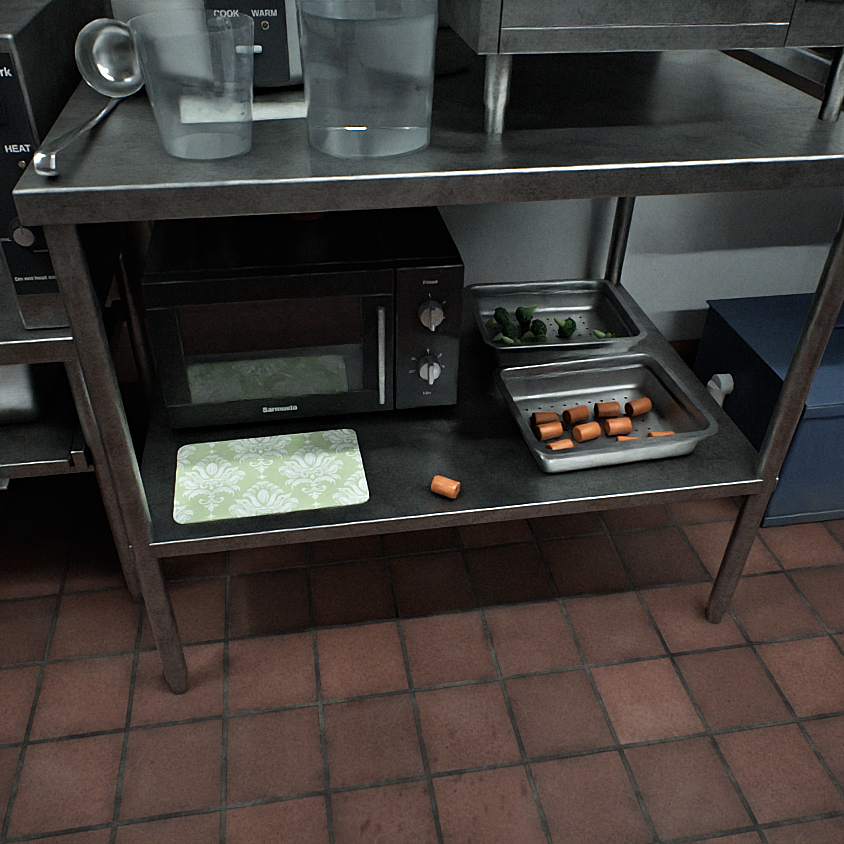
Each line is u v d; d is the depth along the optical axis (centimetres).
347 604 155.3
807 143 99.5
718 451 137.2
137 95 111.6
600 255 192.7
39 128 104.0
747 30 94.5
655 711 137.7
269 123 102.4
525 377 146.6
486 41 90.3
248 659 144.8
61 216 85.0
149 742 131.5
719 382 181.0
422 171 89.3
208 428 140.0
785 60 146.3
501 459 134.5
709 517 176.6
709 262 199.0
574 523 174.3
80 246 90.5
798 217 195.6
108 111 103.8
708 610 152.7
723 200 189.5
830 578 162.8
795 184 97.4
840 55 102.7
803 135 102.1
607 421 138.7
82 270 91.7
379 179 88.4
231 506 123.9
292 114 105.4
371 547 167.6
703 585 160.7
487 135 99.9
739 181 95.9
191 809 122.7
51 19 114.7
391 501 125.8
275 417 139.4
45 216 84.7
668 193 95.3
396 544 168.4
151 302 122.9
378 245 132.8
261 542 120.9
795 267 204.2
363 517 122.8
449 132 100.6
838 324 171.4
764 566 165.1
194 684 140.4
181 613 152.8
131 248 172.3
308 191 87.9
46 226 87.8
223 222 137.6
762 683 142.5
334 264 127.7
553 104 111.5
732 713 137.6
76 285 92.0
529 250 188.7
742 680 143.0
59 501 177.2
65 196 83.8
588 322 171.4
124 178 86.0
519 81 121.1
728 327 180.9
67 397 142.9
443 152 94.5
